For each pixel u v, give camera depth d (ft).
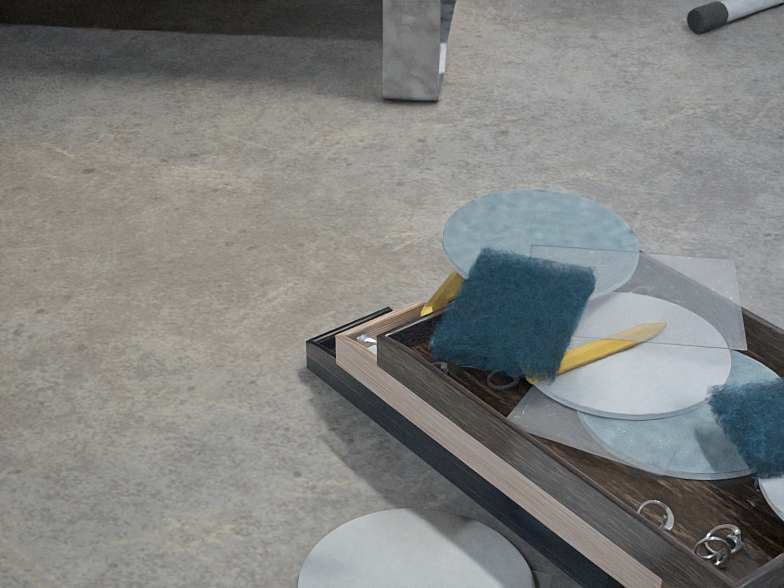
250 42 5.586
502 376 3.377
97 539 3.234
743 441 3.024
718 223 4.413
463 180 4.646
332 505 3.329
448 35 5.392
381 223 4.415
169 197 4.554
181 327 3.942
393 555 3.163
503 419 3.112
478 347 3.267
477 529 3.232
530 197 3.860
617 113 5.057
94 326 3.947
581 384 3.287
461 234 3.710
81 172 4.694
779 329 3.399
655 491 3.033
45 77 5.316
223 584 3.115
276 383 3.726
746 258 4.241
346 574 3.115
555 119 5.018
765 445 3.130
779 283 4.127
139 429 3.567
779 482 2.912
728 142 4.869
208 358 3.820
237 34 5.653
